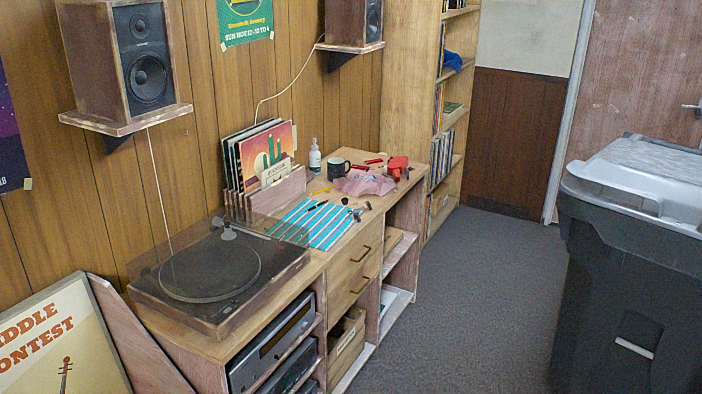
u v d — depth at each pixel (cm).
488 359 239.8
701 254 142.8
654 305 163.0
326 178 225.9
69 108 125.5
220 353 126.8
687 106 286.4
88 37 110.5
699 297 151.3
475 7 309.1
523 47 321.2
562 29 305.4
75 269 137.6
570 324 197.3
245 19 176.0
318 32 219.1
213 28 163.6
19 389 122.3
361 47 211.1
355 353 227.0
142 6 112.2
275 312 143.7
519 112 339.1
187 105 130.3
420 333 256.3
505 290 289.8
